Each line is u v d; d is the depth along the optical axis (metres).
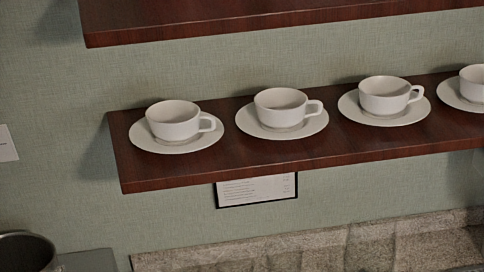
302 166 1.242
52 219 1.550
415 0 1.053
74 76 1.316
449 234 1.765
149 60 1.321
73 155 1.441
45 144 1.410
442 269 1.671
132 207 1.567
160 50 1.311
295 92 1.302
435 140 1.266
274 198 1.613
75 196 1.516
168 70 1.343
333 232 1.712
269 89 1.304
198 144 1.251
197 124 1.257
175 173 1.214
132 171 1.223
